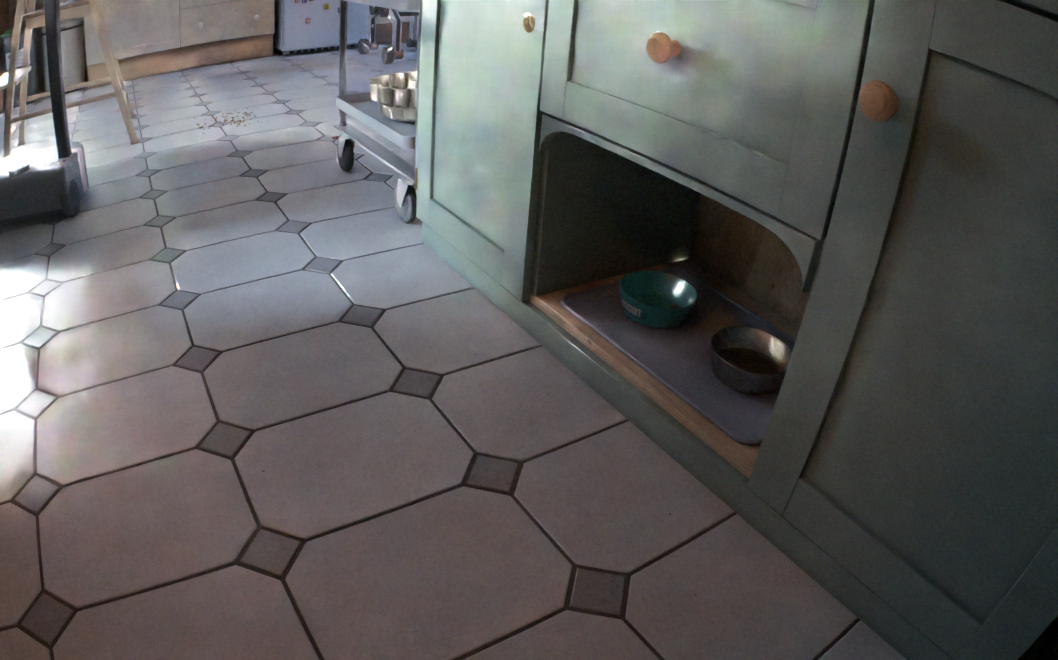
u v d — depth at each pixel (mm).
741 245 1245
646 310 1091
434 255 1446
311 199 1685
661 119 800
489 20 1067
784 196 677
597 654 668
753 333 1050
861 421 665
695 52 732
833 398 692
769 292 1215
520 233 1137
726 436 894
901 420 620
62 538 691
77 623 592
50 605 601
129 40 3112
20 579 618
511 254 1177
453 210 1340
